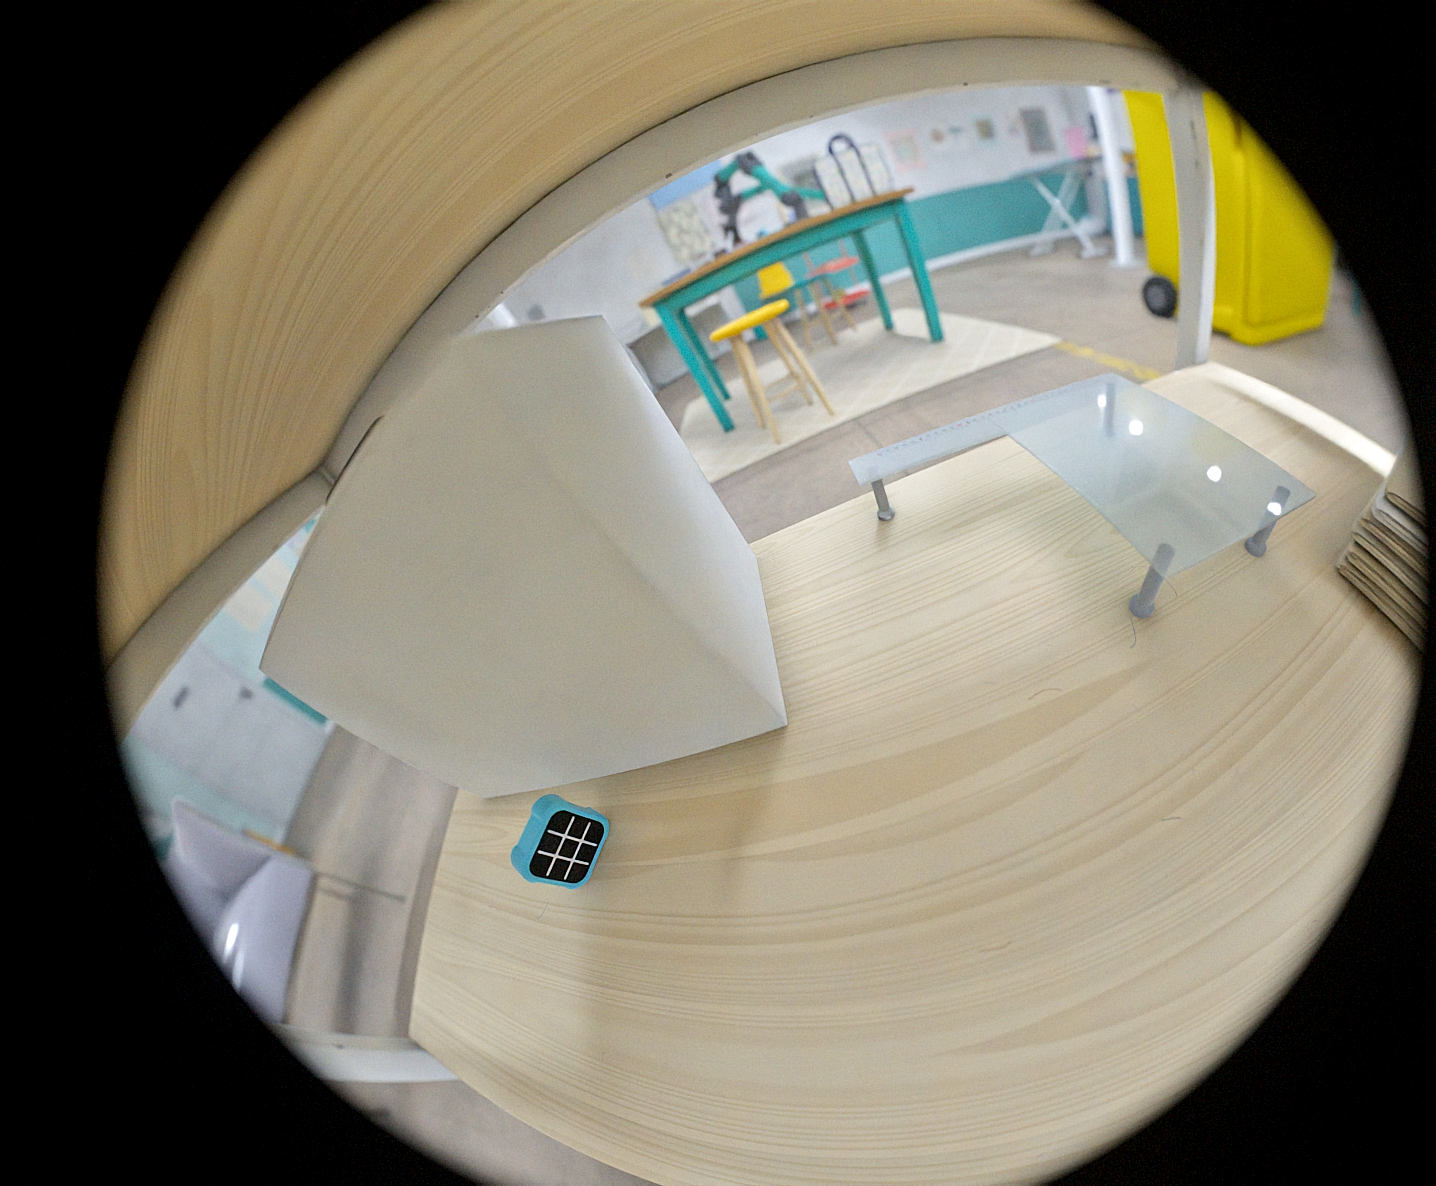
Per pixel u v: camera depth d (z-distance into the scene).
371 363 0.260
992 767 0.210
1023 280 1.929
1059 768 0.186
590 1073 0.133
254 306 0.073
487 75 0.064
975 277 2.456
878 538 0.411
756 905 0.211
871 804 0.232
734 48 0.119
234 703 1.459
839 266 2.723
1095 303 1.239
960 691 0.258
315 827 1.216
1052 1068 0.069
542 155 0.160
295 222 0.059
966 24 0.098
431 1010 0.180
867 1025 0.129
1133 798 0.148
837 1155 0.069
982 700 0.245
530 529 0.154
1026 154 2.395
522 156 0.148
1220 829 0.102
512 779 0.345
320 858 0.959
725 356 3.965
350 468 0.113
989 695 0.244
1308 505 0.148
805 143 2.575
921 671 0.285
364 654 0.191
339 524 0.128
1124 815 0.145
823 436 1.305
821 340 2.497
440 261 0.206
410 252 0.163
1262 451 0.205
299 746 1.976
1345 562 0.099
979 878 0.168
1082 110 1.659
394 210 0.112
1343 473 0.124
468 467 0.129
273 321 0.095
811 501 1.046
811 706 0.309
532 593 0.178
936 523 0.385
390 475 0.121
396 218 0.119
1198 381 0.312
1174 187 0.487
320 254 0.091
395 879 0.691
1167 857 0.114
